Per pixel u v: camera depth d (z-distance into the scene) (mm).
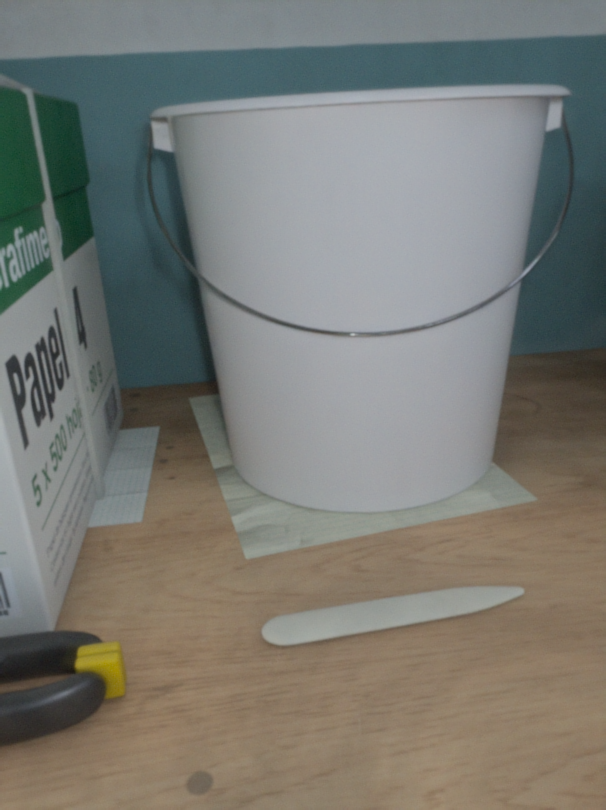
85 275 534
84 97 629
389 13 633
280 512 476
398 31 639
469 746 291
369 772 282
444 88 342
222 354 473
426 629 360
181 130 413
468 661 337
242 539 447
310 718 309
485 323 432
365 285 393
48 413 397
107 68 623
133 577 415
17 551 346
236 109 356
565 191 716
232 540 447
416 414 436
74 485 441
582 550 418
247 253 408
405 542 435
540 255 420
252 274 413
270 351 431
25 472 346
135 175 660
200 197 421
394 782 277
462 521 455
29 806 275
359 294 395
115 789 280
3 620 361
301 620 365
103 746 300
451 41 648
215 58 630
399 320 404
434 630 359
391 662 339
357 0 626
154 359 733
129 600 394
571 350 773
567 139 454
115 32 612
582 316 773
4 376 327
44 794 280
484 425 477
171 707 319
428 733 298
